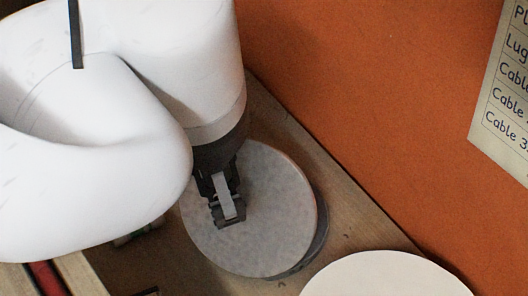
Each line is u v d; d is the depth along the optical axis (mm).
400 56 655
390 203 783
